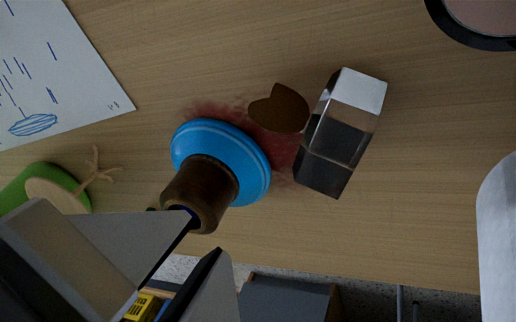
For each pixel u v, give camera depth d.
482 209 0.219
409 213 0.269
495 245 0.188
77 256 0.074
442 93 0.207
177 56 0.260
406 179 0.252
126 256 0.087
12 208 0.374
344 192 0.280
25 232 0.071
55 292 0.070
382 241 0.298
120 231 0.091
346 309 1.698
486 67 0.190
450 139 0.222
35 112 0.369
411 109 0.219
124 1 0.249
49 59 0.312
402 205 0.267
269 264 0.381
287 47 0.225
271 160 0.288
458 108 0.209
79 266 0.074
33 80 0.338
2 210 0.372
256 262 0.388
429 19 0.186
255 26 0.224
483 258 0.199
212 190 0.264
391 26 0.195
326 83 0.230
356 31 0.204
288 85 0.241
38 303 0.074
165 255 0.103
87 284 0.073
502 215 0.193
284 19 0.215
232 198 0.286
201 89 0.271
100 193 0.423
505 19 0.167
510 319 0.156
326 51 0.217
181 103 0.287
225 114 0.276
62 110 0.350
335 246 0.324
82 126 0.355
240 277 1.884
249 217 0.345
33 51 0.313
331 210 0.298
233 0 0.219
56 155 0.407
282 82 0.241
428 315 1.498
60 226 0.076
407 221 0.275
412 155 0.238
